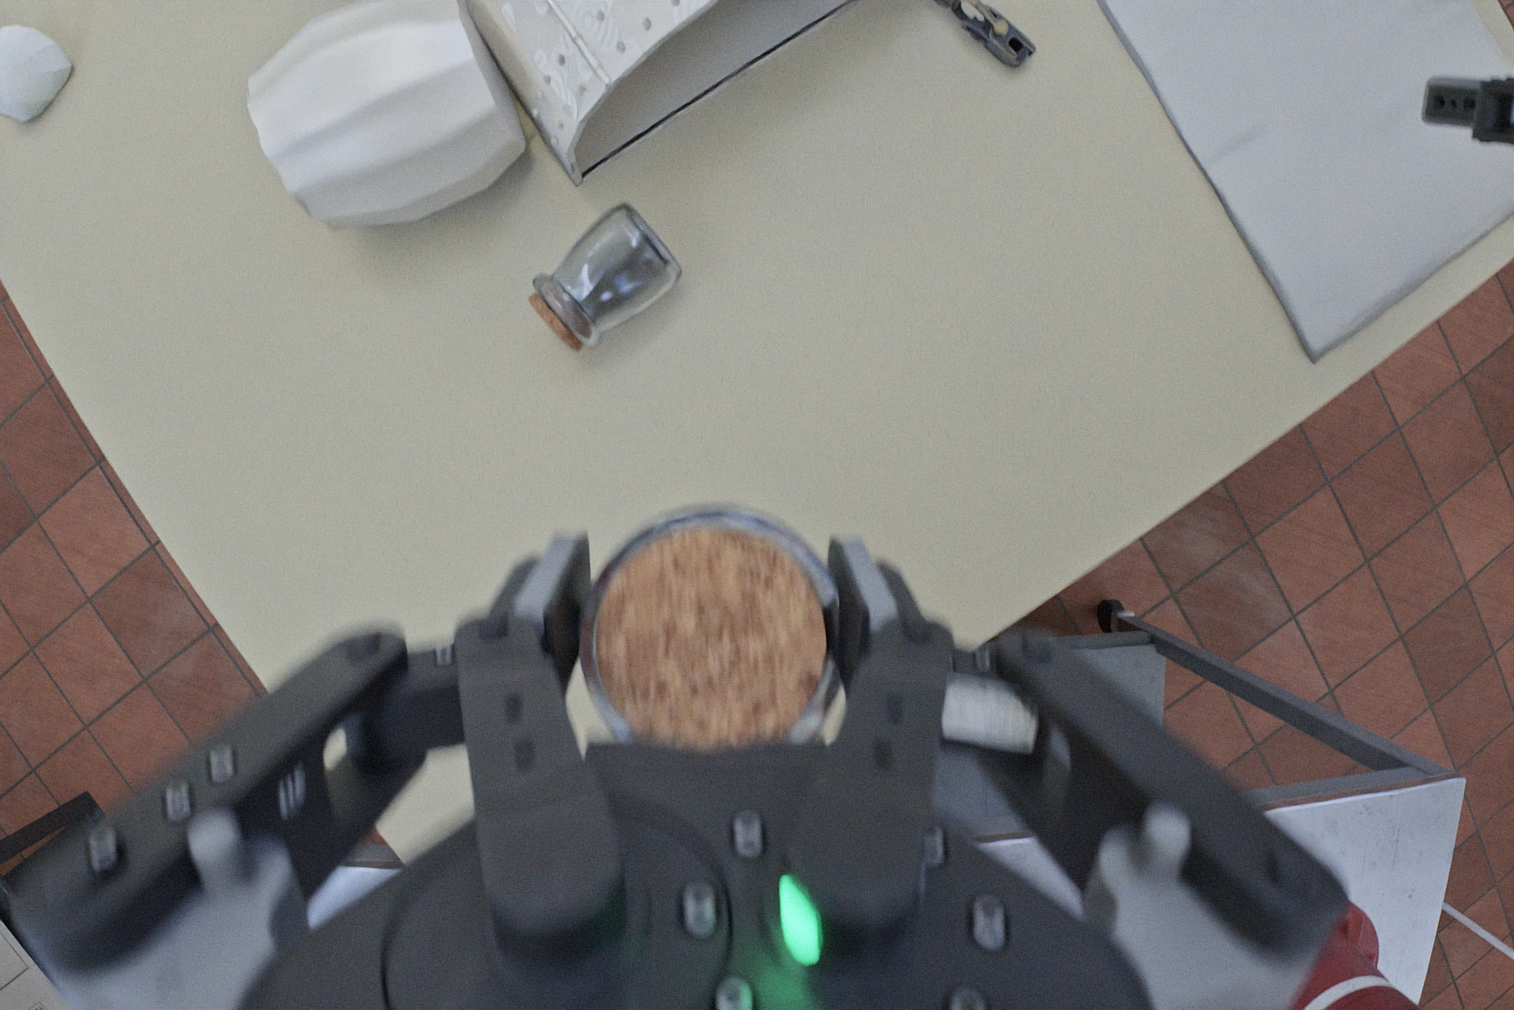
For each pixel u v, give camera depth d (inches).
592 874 2.27
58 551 51.64
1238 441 18.71
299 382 17.93
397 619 18.66
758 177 17.69
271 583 18.47
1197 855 2.85
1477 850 57.85
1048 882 24.06
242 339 17.77
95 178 17.17
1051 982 2.27
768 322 18.08
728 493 18.52
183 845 2.56
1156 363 18.43
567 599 5.14
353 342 17.86
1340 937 23.63
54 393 50.33
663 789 3.11
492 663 3.92
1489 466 53.83
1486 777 57.01
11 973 40.81
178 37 16.84
